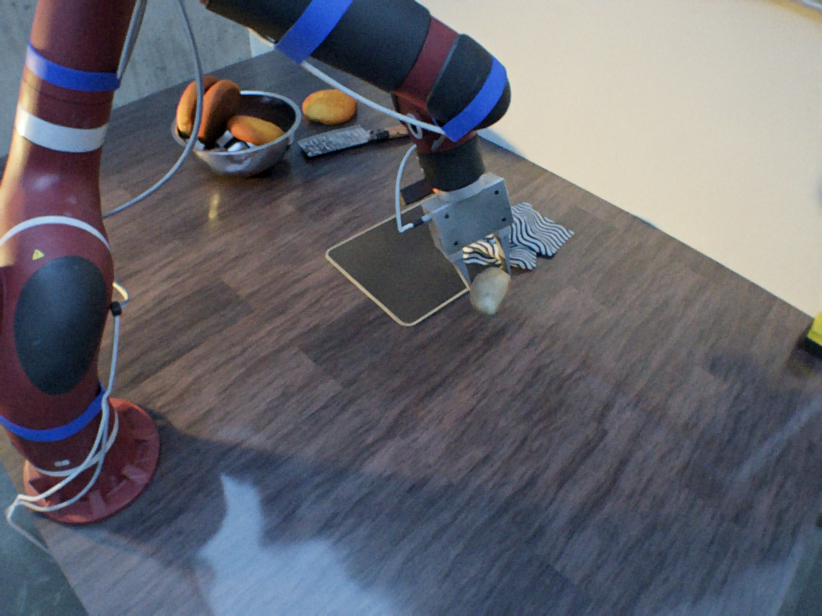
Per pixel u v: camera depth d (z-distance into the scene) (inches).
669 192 45.27
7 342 20.69
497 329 39.04
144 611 25.45
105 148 53.05
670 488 31.24
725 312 41.26
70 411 23.41
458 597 26.87
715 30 35.66
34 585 51.51
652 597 26.98
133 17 21.11
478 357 37.29
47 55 21.02
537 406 34.84
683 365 37.54
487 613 26.38
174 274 41.32
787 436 33.80
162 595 26.06
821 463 32.44
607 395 35.61
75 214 23.38
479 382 35.91
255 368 35.85
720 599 26.84
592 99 45.72
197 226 45.21
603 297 41.69
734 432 33.94
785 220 39.23
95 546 27.41
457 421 33.88
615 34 41.09
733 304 41.91
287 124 52.04
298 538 28.56
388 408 34.29
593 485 31.28
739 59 35.58
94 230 23.77
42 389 21.61
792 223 38.93
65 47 20.96
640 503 30.57
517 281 42.42
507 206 29.53
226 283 40.91
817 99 33.20
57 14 20.33
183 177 49.89
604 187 49.69
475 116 20.91
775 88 34.86
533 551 28.59
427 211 28.95
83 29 20.86
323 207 47.53
